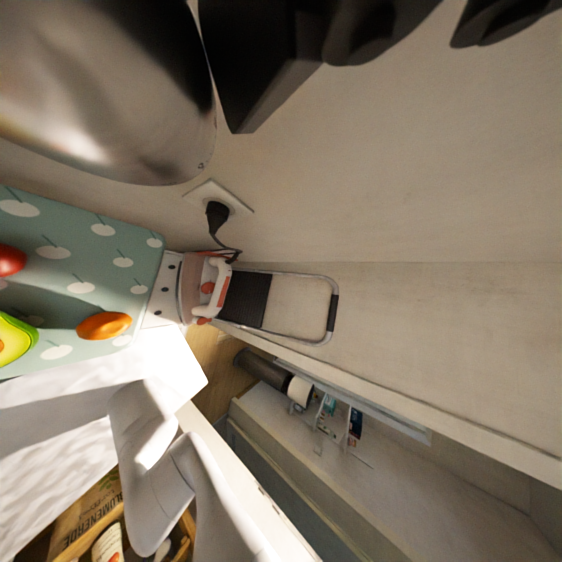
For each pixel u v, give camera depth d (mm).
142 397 345
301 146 122
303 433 1462
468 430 306
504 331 317
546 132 93
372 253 395
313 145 120
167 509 197
